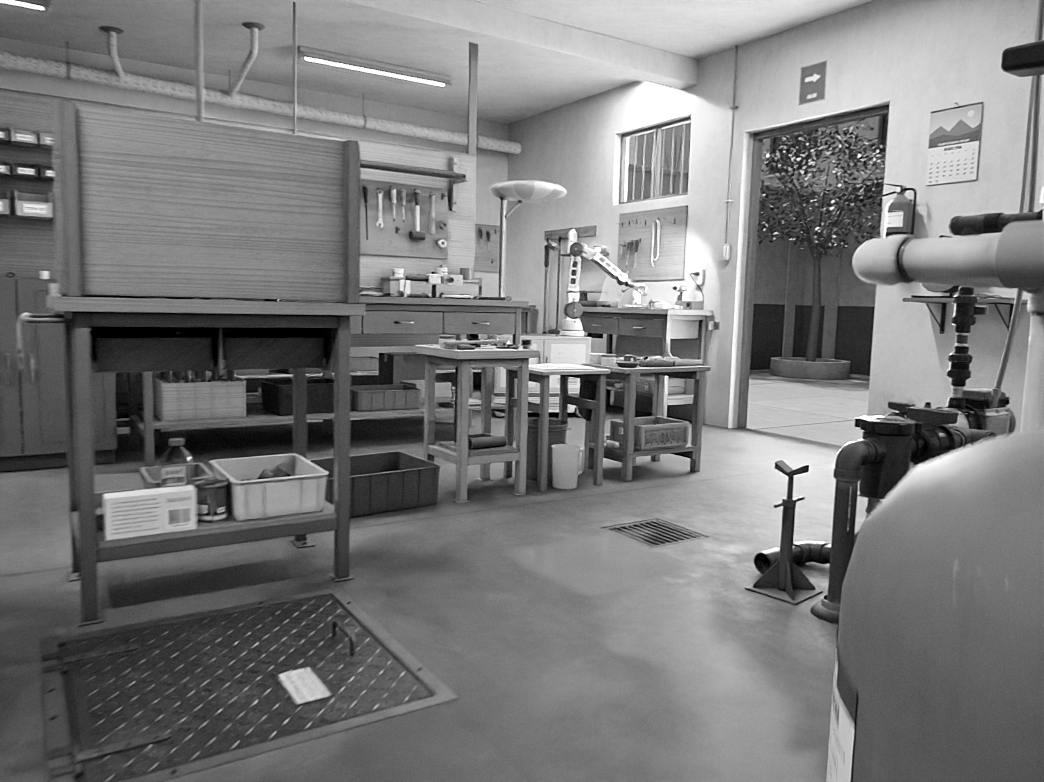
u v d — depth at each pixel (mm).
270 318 2233
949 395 4361
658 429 3996
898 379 4610
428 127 7394
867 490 2286
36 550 2633
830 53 4916
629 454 3899
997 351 4139
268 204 2199
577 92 6846
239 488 2255
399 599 2286
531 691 1764
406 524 3054
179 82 6219
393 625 2102
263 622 2102
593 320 6320
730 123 5617
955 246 633
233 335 2604
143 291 2052
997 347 4138
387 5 4537
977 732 404
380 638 2015
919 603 455
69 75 5813
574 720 1646
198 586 2347
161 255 2066
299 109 6715
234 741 1537
